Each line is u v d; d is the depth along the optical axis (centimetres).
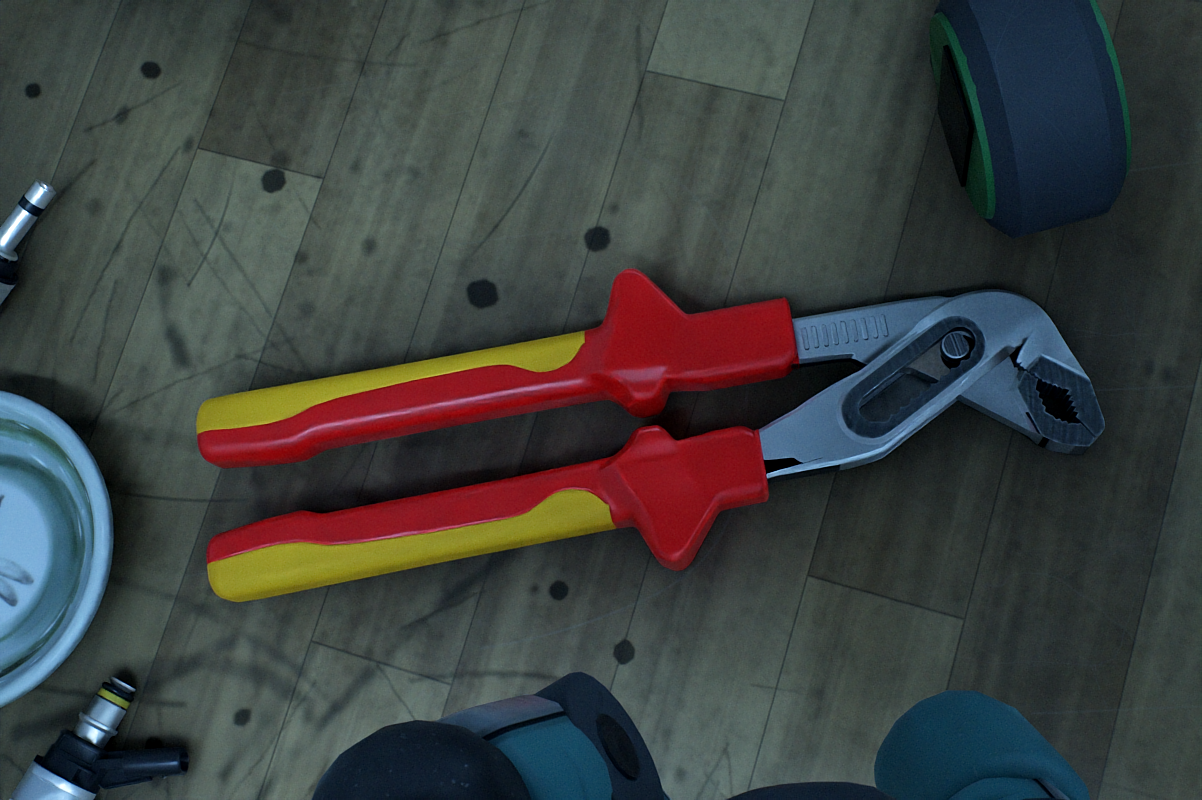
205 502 47.3
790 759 43.0
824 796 15.7
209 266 49.1
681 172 47.5
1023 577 43.2
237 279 48.9
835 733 43.0
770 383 45.5
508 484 43.6
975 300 43.6
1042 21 39.7
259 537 43.8
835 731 43.0
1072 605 42.8
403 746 16.8
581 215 47.7
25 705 46.7
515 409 44.8
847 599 43.8
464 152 48.7
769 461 43.3
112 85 51.2
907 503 44.1
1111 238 45.0
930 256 45.7
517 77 49.1
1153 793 41.4
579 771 18.9
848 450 43.1
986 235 45.6
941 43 42.2
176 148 50.3
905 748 24.3
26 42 52.1
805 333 44.3
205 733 45.7
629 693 44.1
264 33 50.8
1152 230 44.9
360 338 47.8
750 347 43.9
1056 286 44.9
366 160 49.2
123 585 47.1
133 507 47.7
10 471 47.5
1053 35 39.5
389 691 45.1
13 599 46.6
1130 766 41.6
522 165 48.3
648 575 44.8
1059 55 39.4
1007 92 39.4
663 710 43.8
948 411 44.6
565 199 47.9
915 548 43.8
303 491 46.9
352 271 48.4
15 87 51.7
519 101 48.9
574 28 49.1
